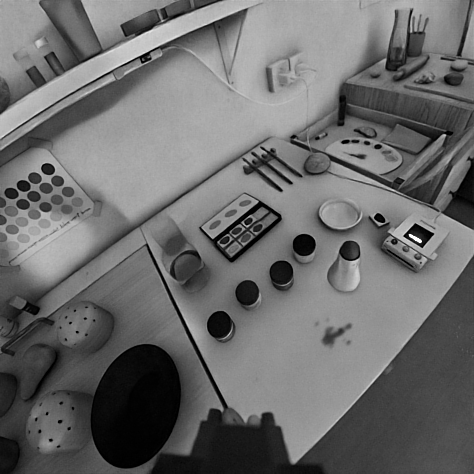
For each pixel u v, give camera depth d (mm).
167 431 326
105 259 650
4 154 423
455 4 1019
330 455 782
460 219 1190
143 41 299
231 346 404
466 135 509
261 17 568
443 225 426
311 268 454
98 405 359
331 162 635
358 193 538
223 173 748
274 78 665
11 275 557
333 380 330
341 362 341
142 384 401
